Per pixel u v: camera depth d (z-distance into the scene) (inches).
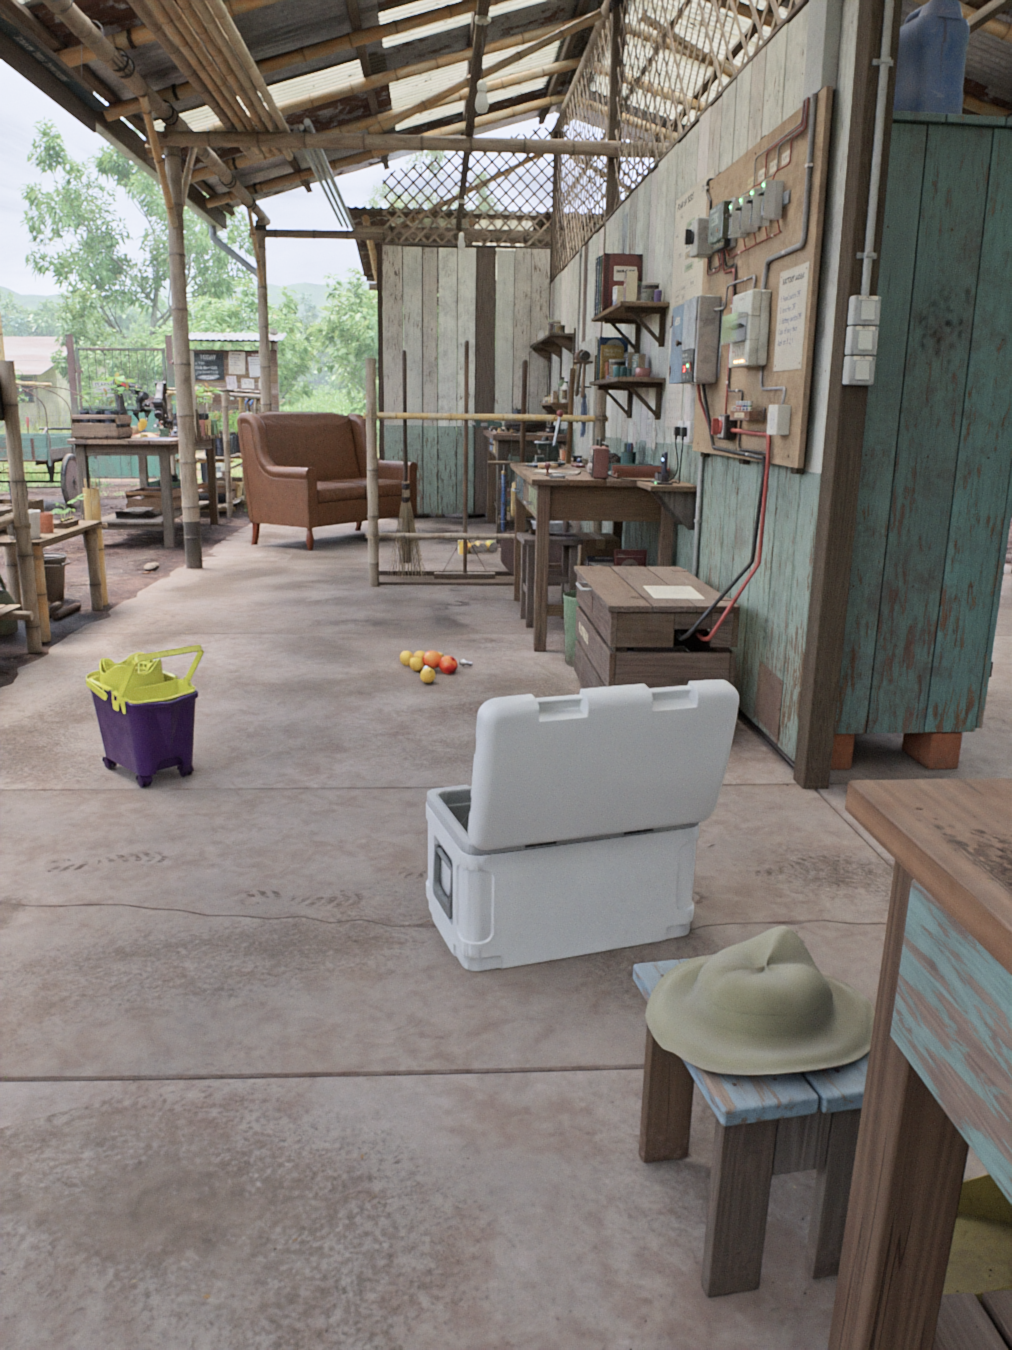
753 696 133.69
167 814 105.56
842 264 103.19
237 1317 46.90
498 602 224.48
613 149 240.75
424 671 156.46
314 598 225.90
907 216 105.60
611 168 245.70
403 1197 54.56
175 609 211.59
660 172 187.59
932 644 118.05
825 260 107.76
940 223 105.99
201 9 163.13
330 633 191.27
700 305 141.03
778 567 123.68
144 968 76.51
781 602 122.64
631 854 78.69
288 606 216.45
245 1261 50.07
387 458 384.82
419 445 384.34
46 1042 67.23
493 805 70.51
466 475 241.40
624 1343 45.93
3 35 149.90
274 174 345.43
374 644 182.94
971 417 111.49
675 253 175.70
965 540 115.07
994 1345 37.48
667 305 180.70
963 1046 27.24
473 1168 56.79
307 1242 51.39
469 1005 72.60
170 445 301.00
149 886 89.65
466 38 267.28
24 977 74.87
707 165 154.82
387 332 373.12
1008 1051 25.04
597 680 138.28
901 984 31.00
